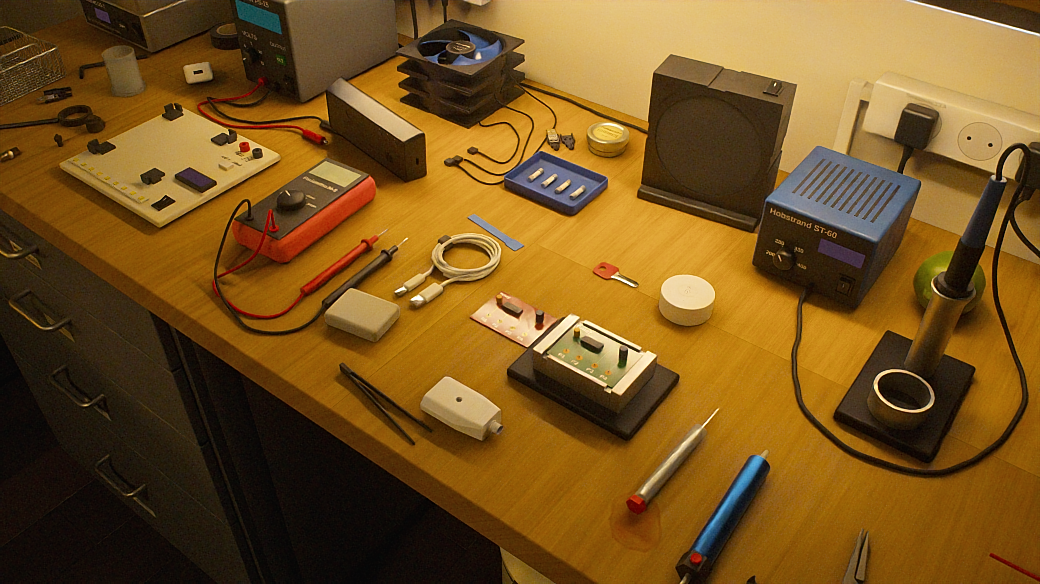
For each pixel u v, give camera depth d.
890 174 0.891
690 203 0.984
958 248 0.700
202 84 1.217
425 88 1.139
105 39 1.327
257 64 1.179
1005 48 0.836
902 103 0.890
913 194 0.869
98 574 1.599
